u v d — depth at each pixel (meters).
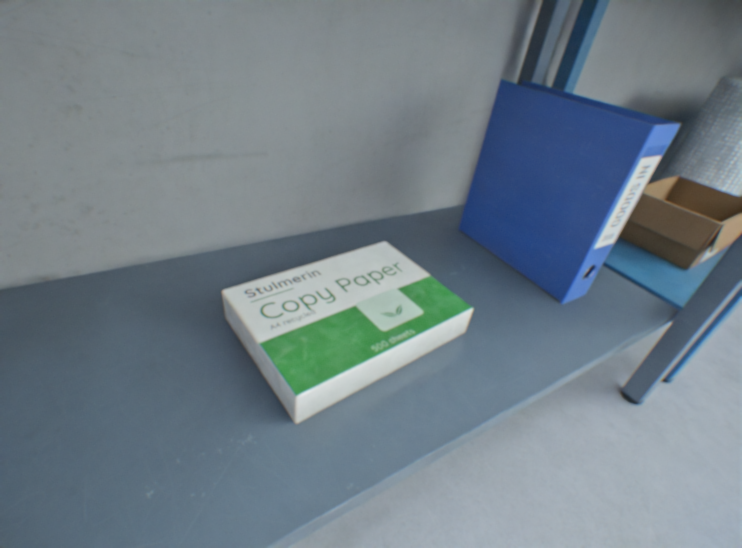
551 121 0.662
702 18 1.204
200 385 0.488
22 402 0.443
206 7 0.555
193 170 0.666
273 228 0.812
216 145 0.663
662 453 0.749
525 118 0.702
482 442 0.720
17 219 0.576
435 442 0.465
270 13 0.600
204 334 0.557
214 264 0.691
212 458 0.417
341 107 0.744
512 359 0.592
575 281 0.694
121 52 0.534
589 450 0.734
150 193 0.650
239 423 0.453
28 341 0.510
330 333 0.517
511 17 0.835
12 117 0.514
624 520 0.638
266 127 0.691
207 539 0.358
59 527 0.353
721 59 1.402
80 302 0.577
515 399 0.531
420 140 0.888
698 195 1.141
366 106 0.771
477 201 0.840
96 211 0.623
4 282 0.611
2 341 0.506
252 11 0.586
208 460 0.415
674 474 0.717
